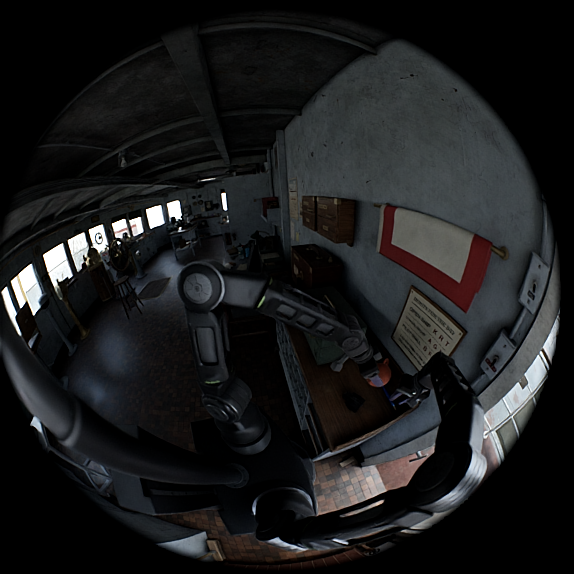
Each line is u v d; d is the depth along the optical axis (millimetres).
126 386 1375
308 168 1147
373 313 766
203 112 642
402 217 413
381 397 517
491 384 151
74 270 2214
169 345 2018
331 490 633
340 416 489
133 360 1733
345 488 623
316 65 321
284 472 317
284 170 1679
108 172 1081
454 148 176
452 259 276
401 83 160
